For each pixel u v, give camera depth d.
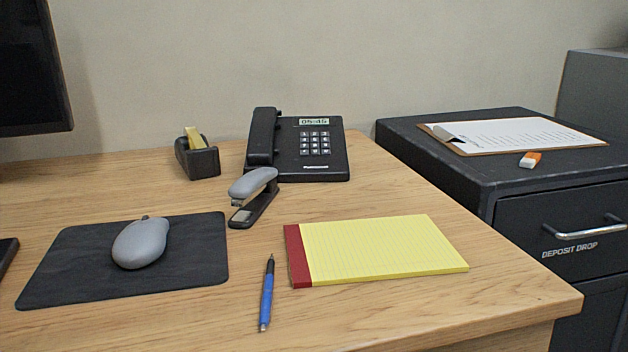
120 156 0.949
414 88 1.129
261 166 0.792
